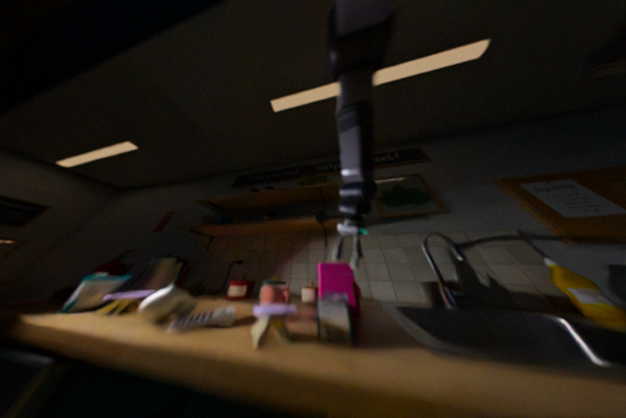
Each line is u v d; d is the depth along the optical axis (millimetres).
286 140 1268
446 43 719
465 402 137
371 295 649
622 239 561
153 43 737
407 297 614
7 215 1354
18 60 807
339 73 212
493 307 527
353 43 180
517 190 766
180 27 687
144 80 883
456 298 524
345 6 138
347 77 209
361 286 678
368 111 234
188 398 211
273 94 940
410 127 1134
